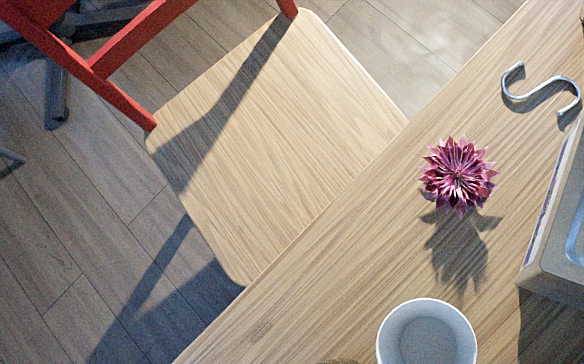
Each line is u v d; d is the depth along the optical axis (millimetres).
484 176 621
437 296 620
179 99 1105
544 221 518
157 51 1694
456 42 1464
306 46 1061
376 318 632
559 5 659
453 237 630
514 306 597
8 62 1843
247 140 1047
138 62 1703
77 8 1818
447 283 621
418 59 1480
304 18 1076
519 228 614
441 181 622
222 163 1050
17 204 1700
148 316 1506
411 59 1485
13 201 1706
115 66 950
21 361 1574
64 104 1698
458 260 623
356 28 1545
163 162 1082
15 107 1789
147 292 1523
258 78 1071
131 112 1035
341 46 1044
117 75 1712
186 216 1545
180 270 1513
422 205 647
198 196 1047
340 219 668
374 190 666
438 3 1502
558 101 634
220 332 673
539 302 591
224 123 1068
